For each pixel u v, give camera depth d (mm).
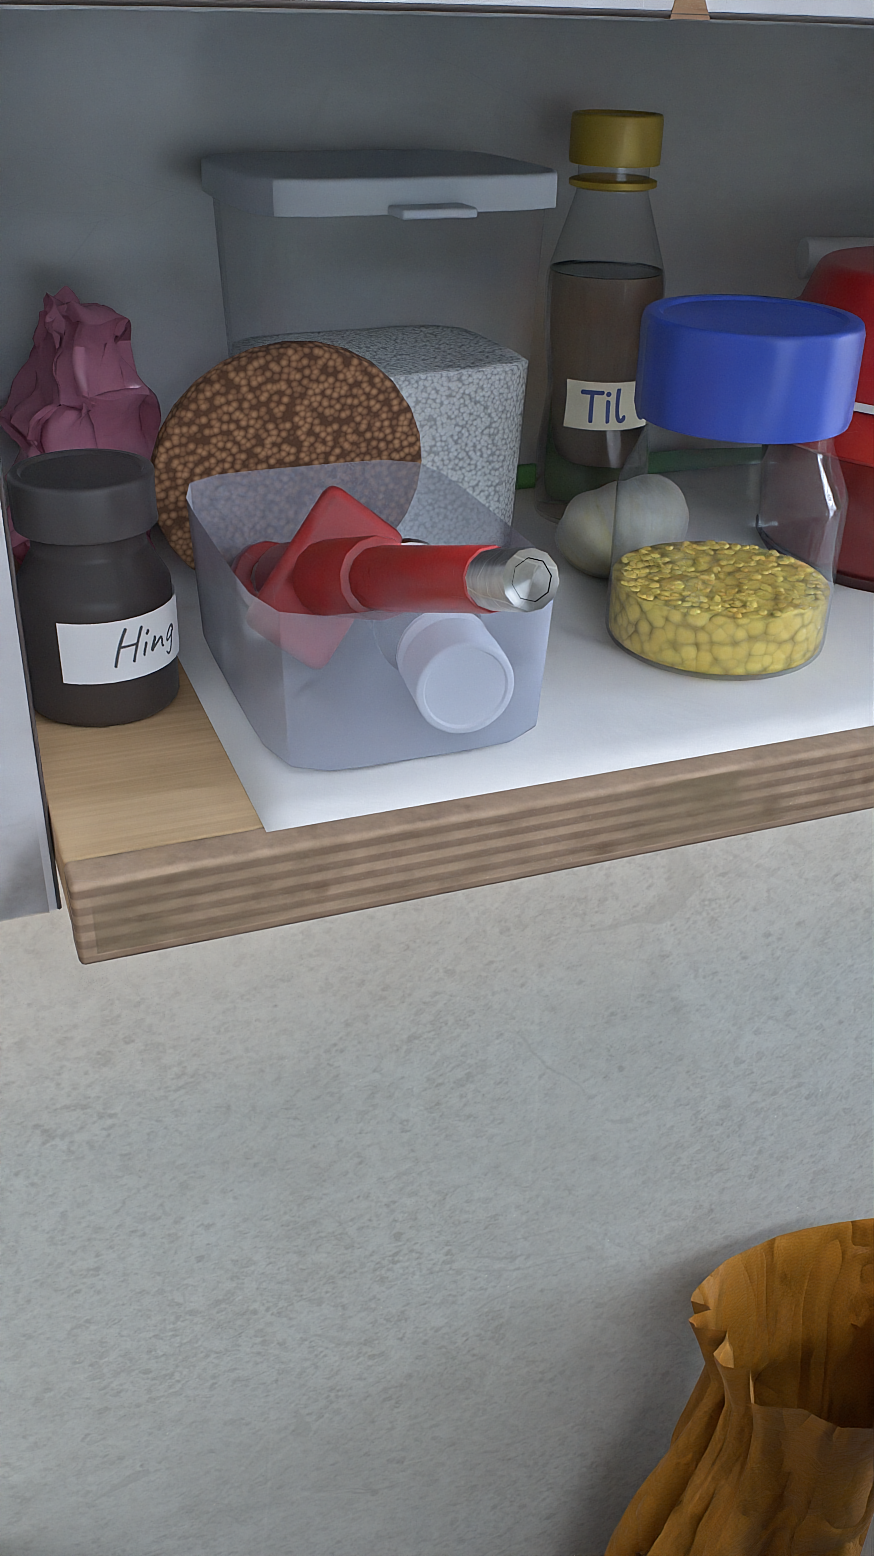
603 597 486
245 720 398
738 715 408
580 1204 878
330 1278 825
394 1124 782
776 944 826
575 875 741
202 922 341
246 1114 738
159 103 484
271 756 379
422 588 306
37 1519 835
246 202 429
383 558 330
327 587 358
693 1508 891
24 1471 810
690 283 592
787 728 401
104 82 475
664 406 399
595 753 385
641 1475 1068
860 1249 948
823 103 574
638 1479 1069
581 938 765
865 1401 1013
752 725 402
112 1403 809
